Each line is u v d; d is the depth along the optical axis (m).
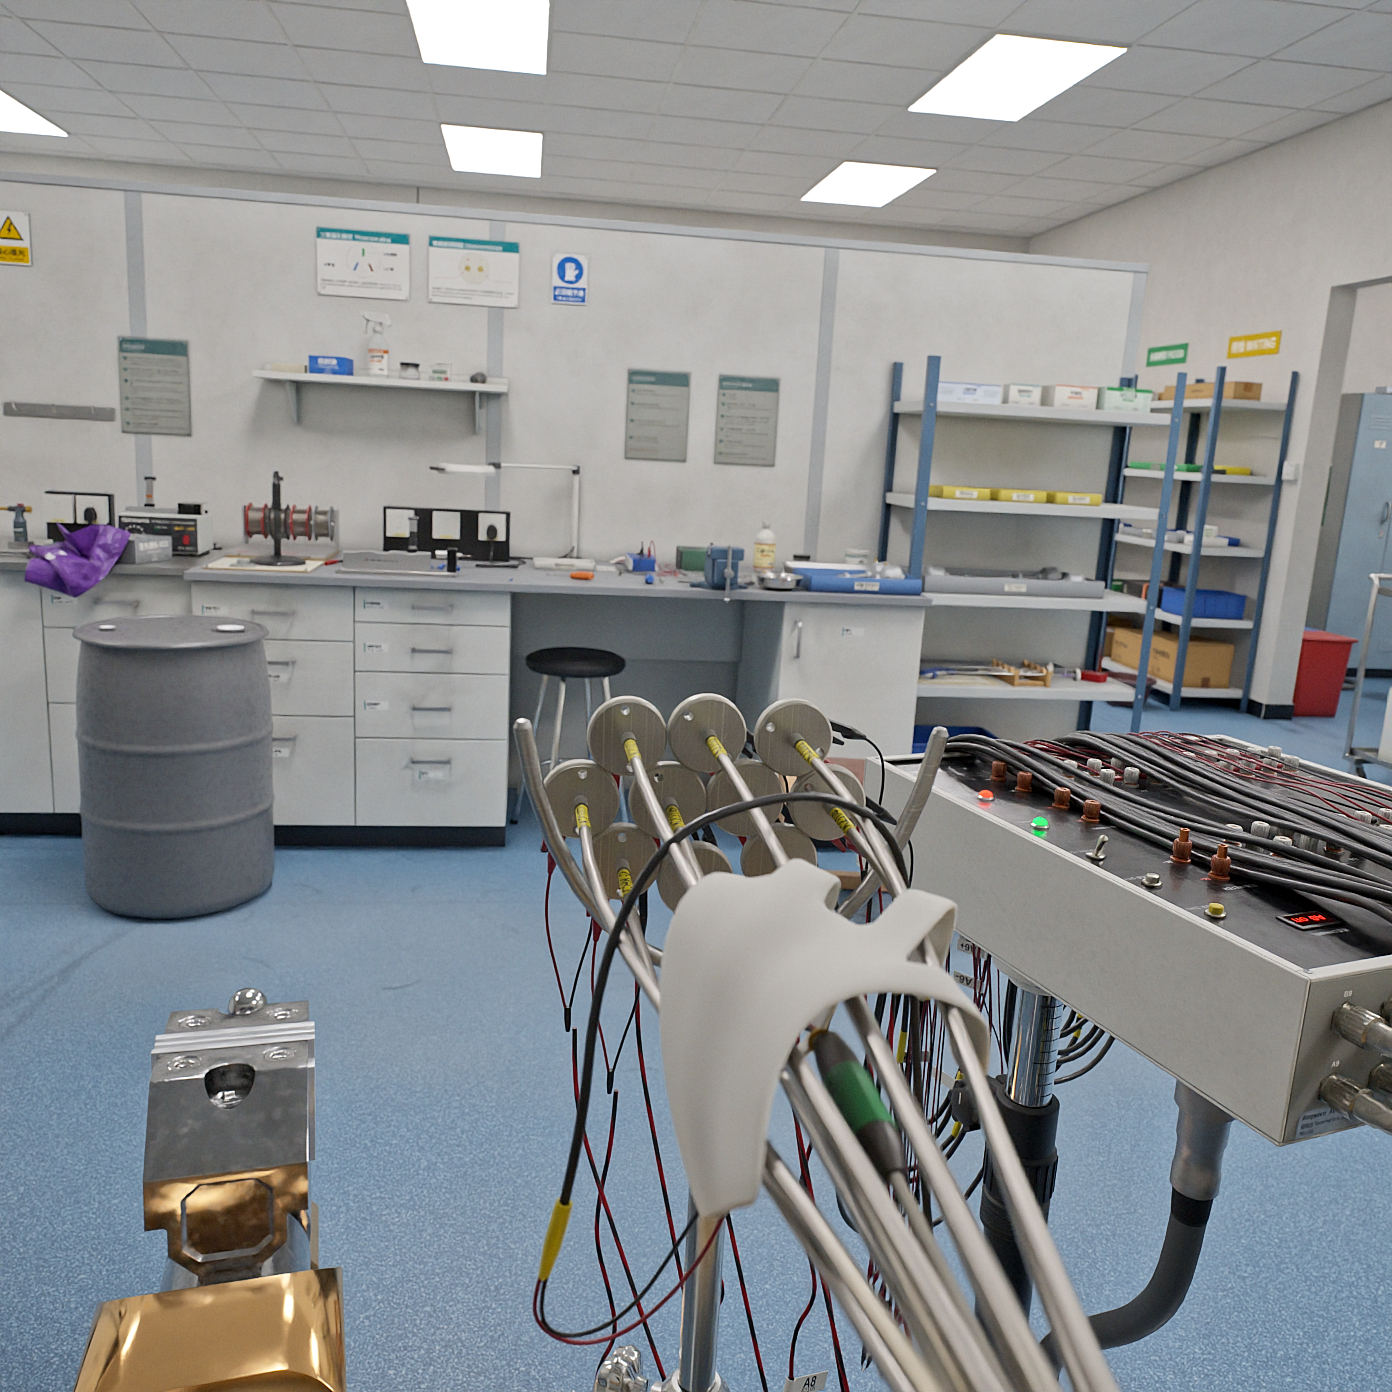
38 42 5.748
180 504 4.011
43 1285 1.776
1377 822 1.019
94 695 2.947
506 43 5.333
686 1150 0.372
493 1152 2.164
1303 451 6.041
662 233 4.040
